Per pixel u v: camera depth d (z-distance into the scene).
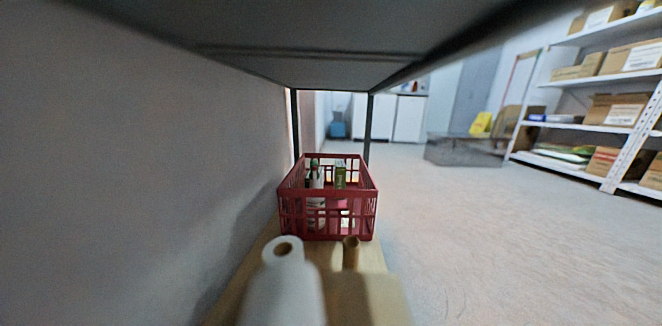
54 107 0.177
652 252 0.808
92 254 0.207
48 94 0.173
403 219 0.989
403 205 1.134
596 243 0.853
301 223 0.631
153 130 0.271
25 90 0.160
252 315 0.156
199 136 0.360
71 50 0.187
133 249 0.248
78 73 0.192
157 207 0.280
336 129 3.195
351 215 0.526
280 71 0.472
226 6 0.167
